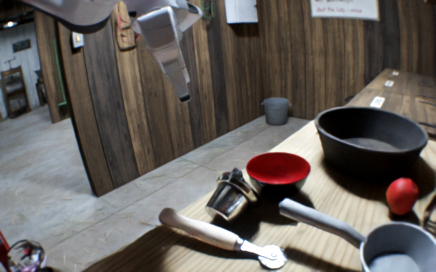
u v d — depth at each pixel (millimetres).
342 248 324
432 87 1346
